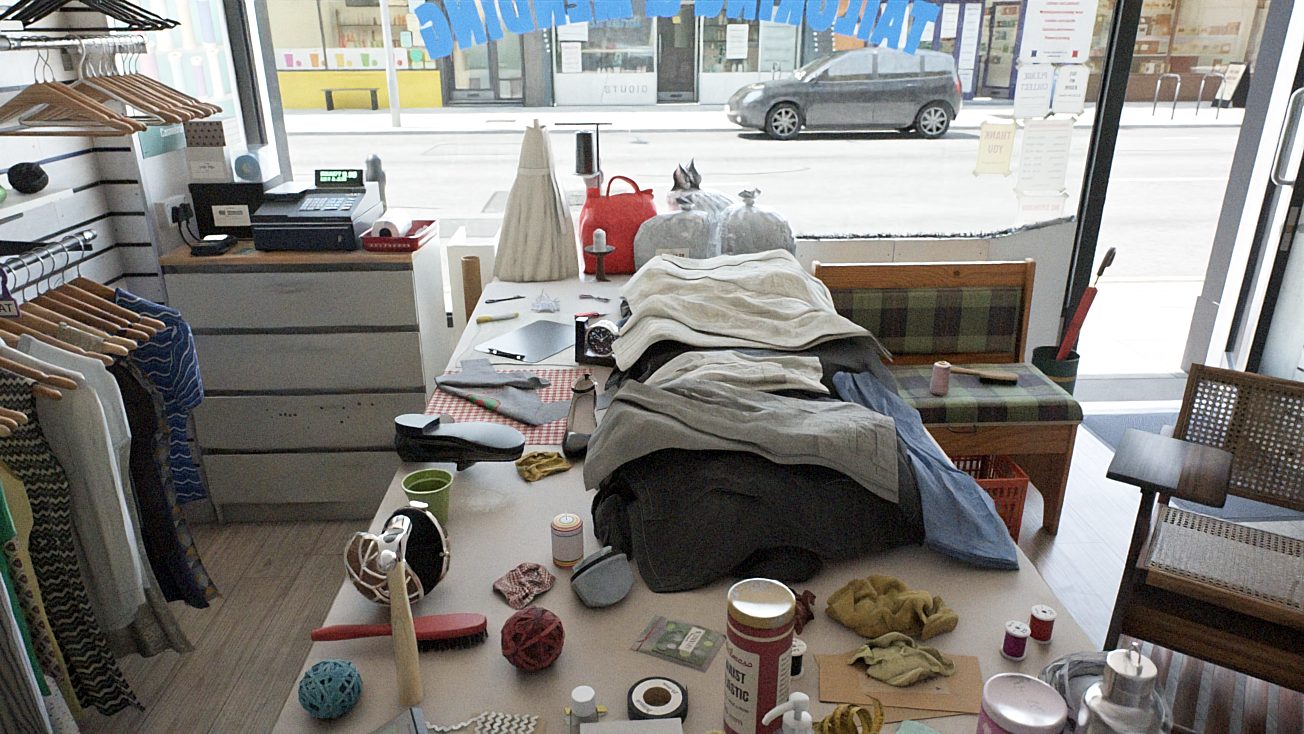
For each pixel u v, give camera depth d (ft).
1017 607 4.534
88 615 6.364
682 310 7.230
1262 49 13.079
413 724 3.598
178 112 7.848
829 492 4.855
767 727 3.535
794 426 4.997
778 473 4.848
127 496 6.956
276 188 9.808
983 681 4.024
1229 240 13.855
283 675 8.052
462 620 4.266
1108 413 13.387
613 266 10.903
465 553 5.021
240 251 9.454
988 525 5.086
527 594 4.619
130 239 9.261
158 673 8.084
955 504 5.006
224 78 10.985
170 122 7.672
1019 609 4.518
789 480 4.843
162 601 7.329
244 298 9.419
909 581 4.750
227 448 10.062
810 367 6.250
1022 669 4.098
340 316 9.534
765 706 3.491
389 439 10.098
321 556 9.860
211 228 9.998
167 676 8.046
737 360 6.204
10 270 6.277
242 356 9.659
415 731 3.563
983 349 10.913
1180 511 7.895
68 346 6.275
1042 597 4.612
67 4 8.411
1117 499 10.966
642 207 10.793
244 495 10.292
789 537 4.727
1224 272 13.982
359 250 9.489
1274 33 12.837
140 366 7.431
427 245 10.153
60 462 6.163
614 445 5.017
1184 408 7.918
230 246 9.538
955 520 4.974
